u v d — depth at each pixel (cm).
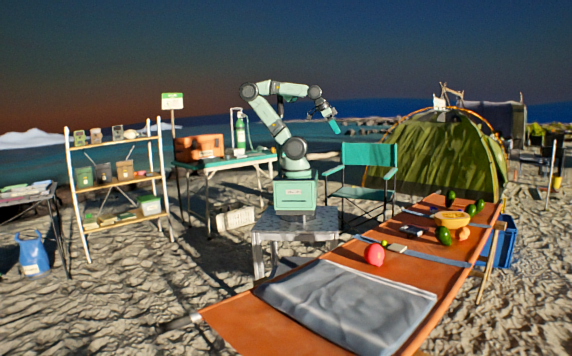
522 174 485.6
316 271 101.5
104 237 266.9
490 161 323.0
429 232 133.9
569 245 188.4
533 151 918.5
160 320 145.1
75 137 196.4
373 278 94.5
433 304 76.1
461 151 348.6
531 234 218.1
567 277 148.1
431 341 119.0
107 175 224.8
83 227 211.5
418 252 113.5
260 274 145.4
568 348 101.0
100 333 123.9
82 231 199.8
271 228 142.3
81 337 118.6
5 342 115.6
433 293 82.2
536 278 151.0
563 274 151.5
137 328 134.2
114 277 188.4
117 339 121.7
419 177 387.6
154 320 144.2
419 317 69.0
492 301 138.6
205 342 130.3
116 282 181.6
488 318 124.9
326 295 86.2
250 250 246.6
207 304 166.0
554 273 153.5
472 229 129.5
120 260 218.1
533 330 110.5
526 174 491.6
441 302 76.0
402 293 82.4
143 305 158.0
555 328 110.8
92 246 241.2
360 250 120.8
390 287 86.7
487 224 131.8
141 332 131.3
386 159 256.4
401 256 112.3
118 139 224.9
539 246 193.0
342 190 261.1
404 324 67.2
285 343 67.5
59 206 396.8
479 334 114.8
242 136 328.1
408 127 422.7
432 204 177.5
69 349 110.2
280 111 155.3
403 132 424.3
